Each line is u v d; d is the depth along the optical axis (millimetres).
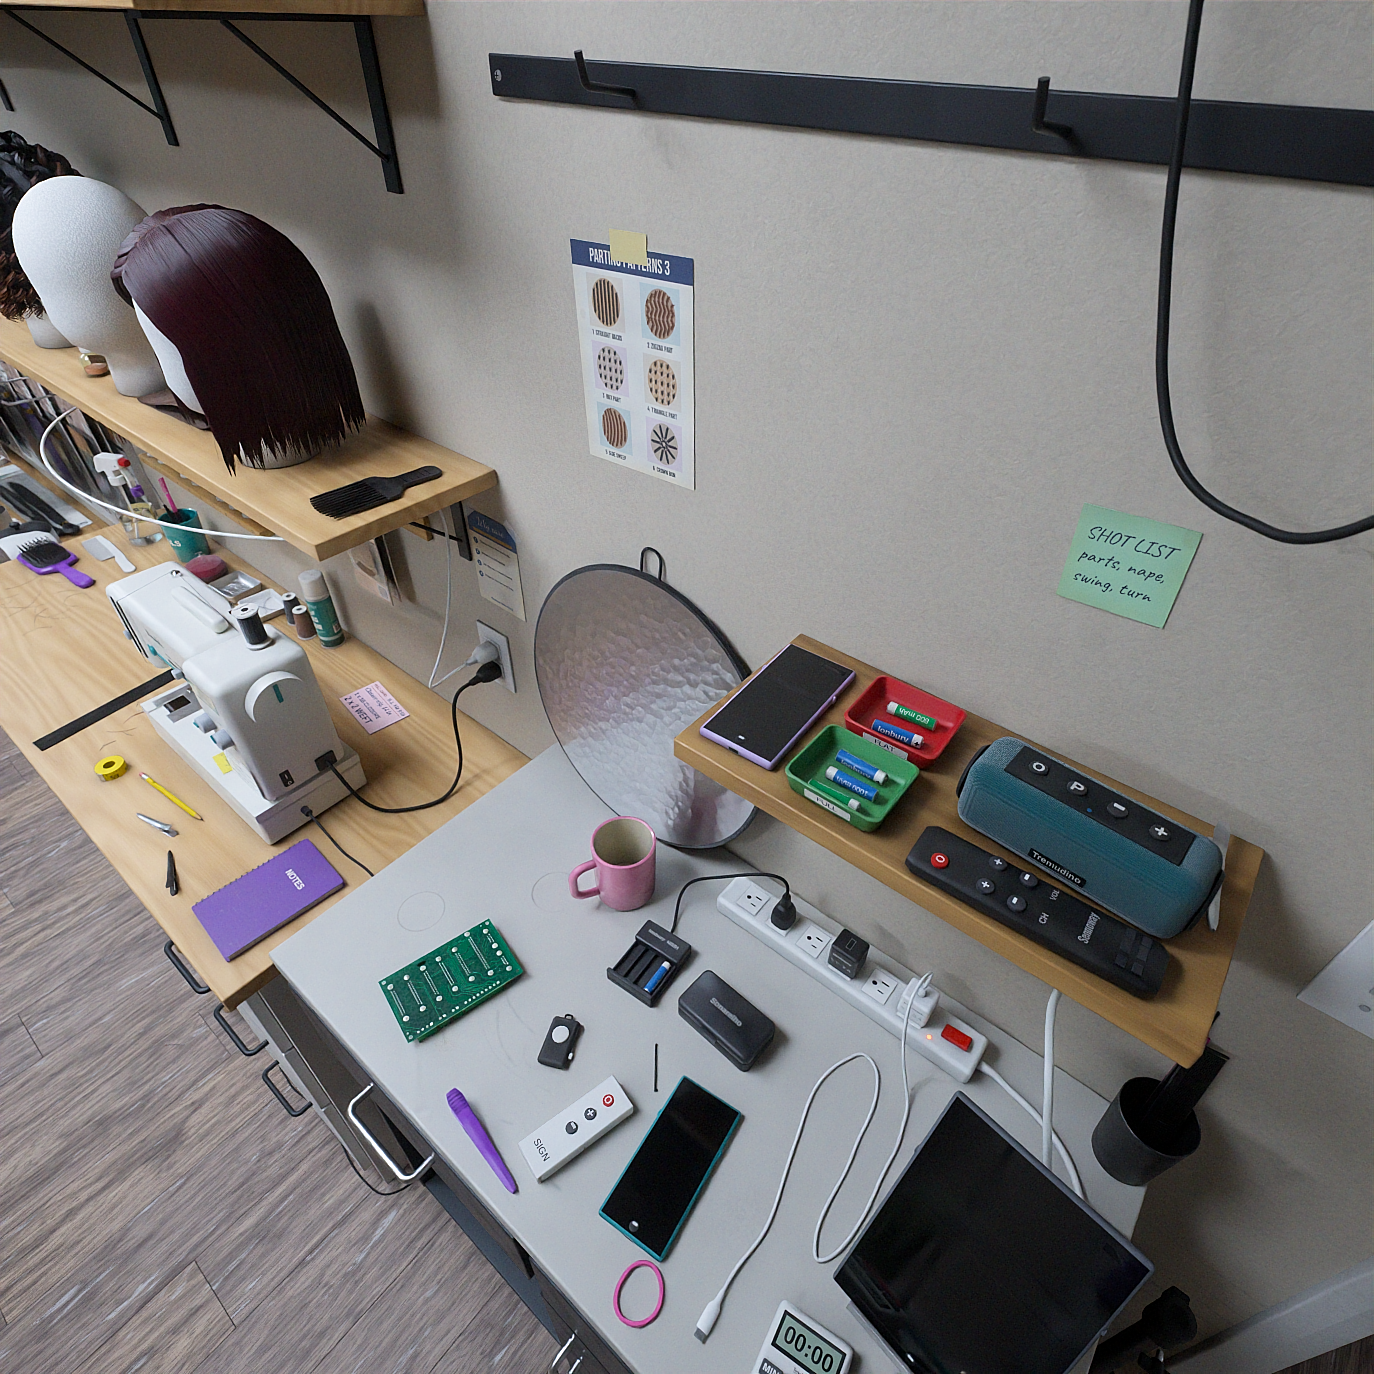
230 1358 1347
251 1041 1761
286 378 884
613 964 951
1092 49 432
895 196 533
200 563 1723
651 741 1004
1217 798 600
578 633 1011
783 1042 883
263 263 838
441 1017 882
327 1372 1336
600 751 1085
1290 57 386
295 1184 1548
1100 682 614
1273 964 639
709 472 765
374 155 846
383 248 916
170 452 1007
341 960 948
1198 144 419
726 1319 694
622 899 988
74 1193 1529
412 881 1036
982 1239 628
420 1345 1366
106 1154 1582
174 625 1122
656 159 634
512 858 1067
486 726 1407
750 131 574
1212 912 545
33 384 1950
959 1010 916
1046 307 508
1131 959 501
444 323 913
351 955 953
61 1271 1434
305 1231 1489
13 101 1372
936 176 511
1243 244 432
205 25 922
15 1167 1561
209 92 983
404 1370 1340
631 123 632
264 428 902
